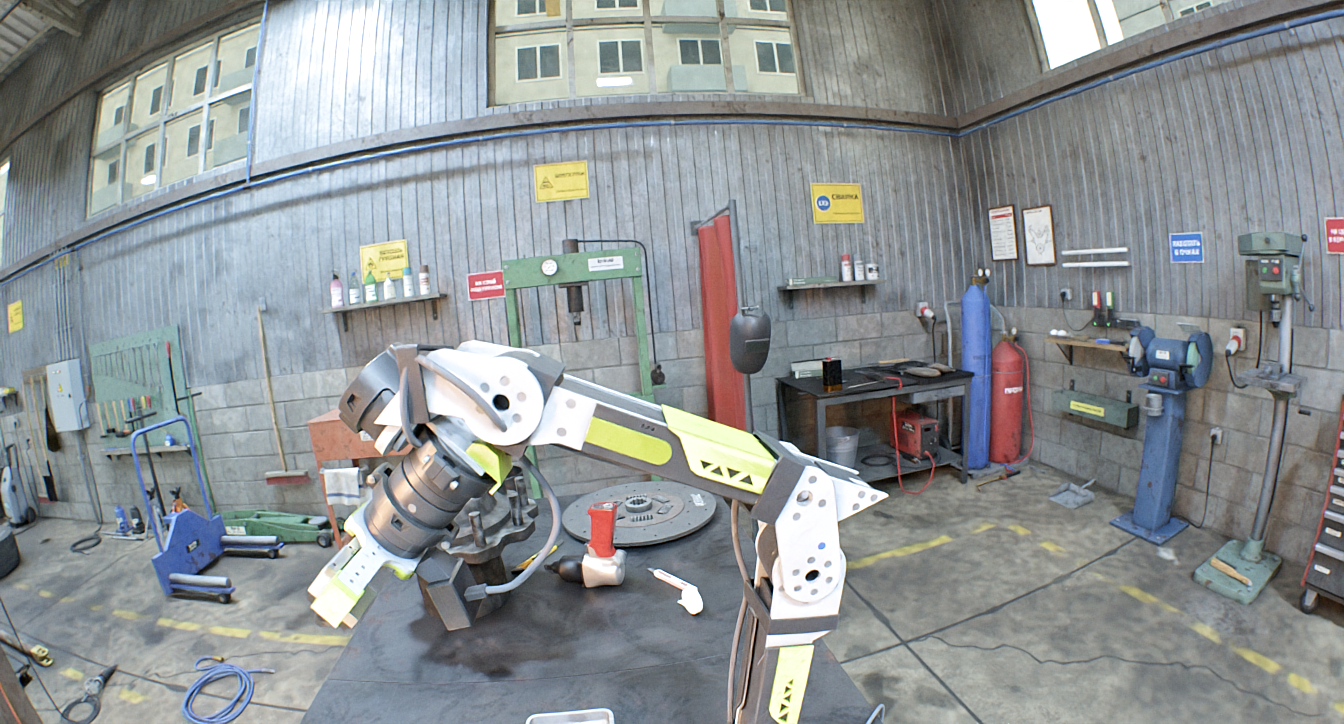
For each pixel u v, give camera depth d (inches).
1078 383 119.12
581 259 120.03
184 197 111.02
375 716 24.83
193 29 103.26
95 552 91.19
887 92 147.85
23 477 100.68
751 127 141.83
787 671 14.40
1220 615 50.40
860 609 84.78
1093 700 47.89
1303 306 51.01
